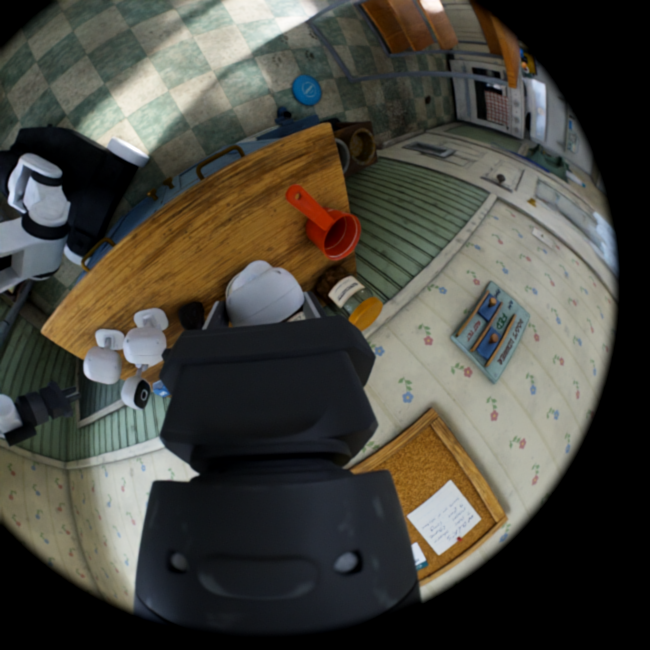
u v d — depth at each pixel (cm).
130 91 50.2
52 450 41.6
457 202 56.0
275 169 27.1
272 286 14.5
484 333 28.2
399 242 57.7
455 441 20.1
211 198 26.2
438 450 21.3
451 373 30.0
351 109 91.0
